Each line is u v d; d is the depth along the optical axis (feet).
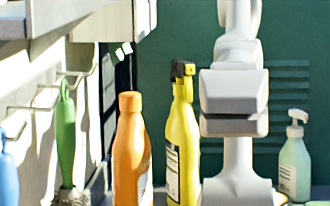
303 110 5.168
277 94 5.181
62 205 3.407
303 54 5.116
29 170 3.326
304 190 4.727
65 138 3.363
